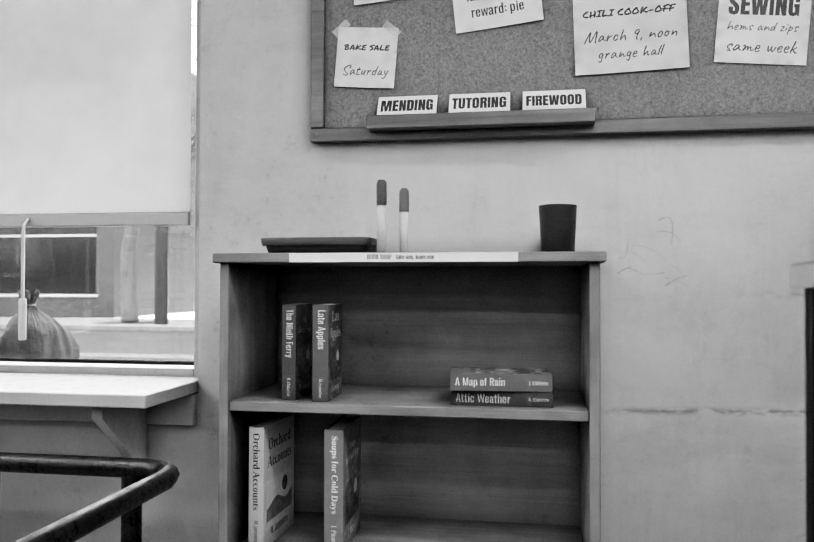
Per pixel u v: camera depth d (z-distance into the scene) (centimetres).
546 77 152.1
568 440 150.4
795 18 144.5
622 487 149.6
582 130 149.8
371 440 157.0
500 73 153.6
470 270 154.2
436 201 156.7
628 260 150.2
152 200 172.7
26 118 178.3
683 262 148.5
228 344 134.7
